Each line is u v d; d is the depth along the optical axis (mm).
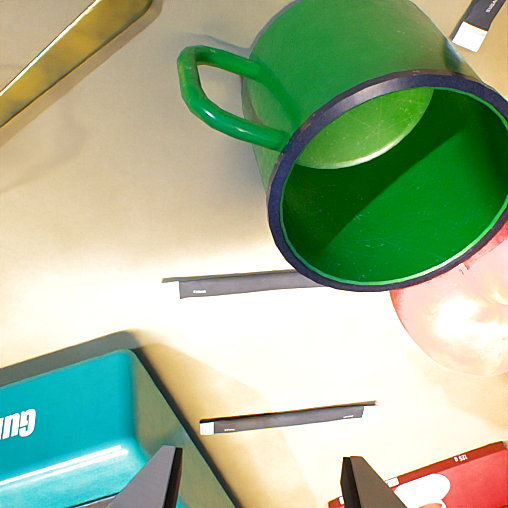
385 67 205
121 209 307
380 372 420
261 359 392
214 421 424
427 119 291
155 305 350
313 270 241
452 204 262
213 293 342
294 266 238
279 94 229
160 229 318
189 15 254
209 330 369
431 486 492
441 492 487
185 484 358
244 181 308
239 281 341
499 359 297
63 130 277
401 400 443
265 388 411
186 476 365
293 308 369
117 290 339
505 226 273
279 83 232
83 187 296
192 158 296
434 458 500
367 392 431
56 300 336
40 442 313
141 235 319
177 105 278
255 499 495
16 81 255
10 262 316
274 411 428
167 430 357
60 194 296
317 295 365
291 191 276
